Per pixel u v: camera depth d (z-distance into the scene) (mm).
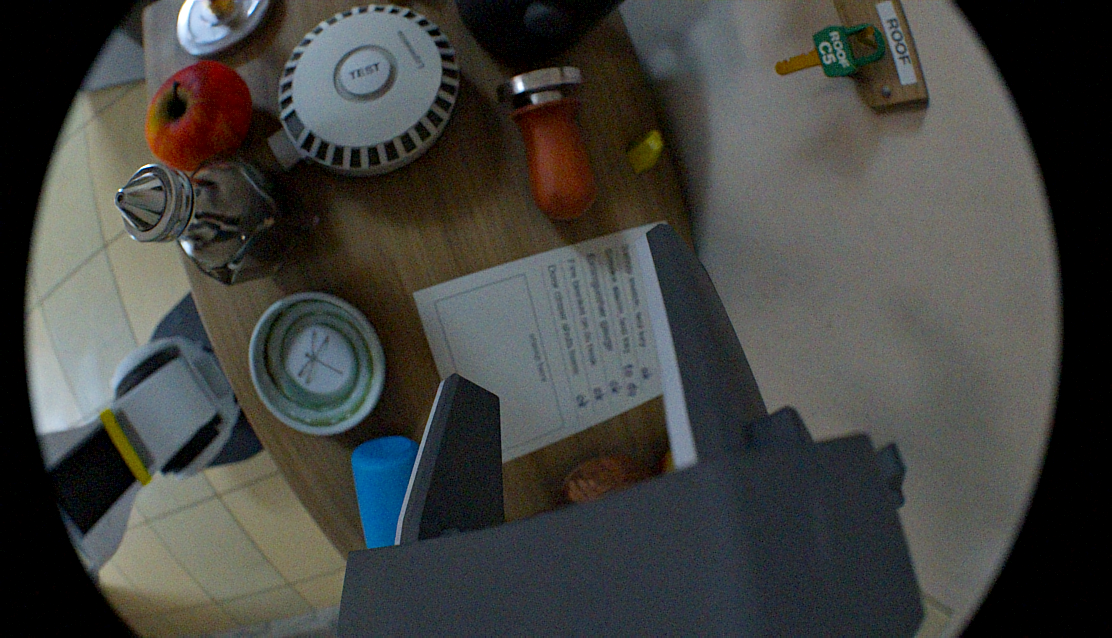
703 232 325
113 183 649
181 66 159
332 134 184
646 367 330
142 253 741
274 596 1047
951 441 143
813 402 263
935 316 144
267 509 1006
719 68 224
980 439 122
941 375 147
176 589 879
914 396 169
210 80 133
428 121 204
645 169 297
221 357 215
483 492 105
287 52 191
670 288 67
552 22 169
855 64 116
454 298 266
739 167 254
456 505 96
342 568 1130
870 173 158
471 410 119
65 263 603
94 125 564
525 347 290
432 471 97
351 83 177
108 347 722
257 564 1010
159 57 148
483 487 106
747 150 239
